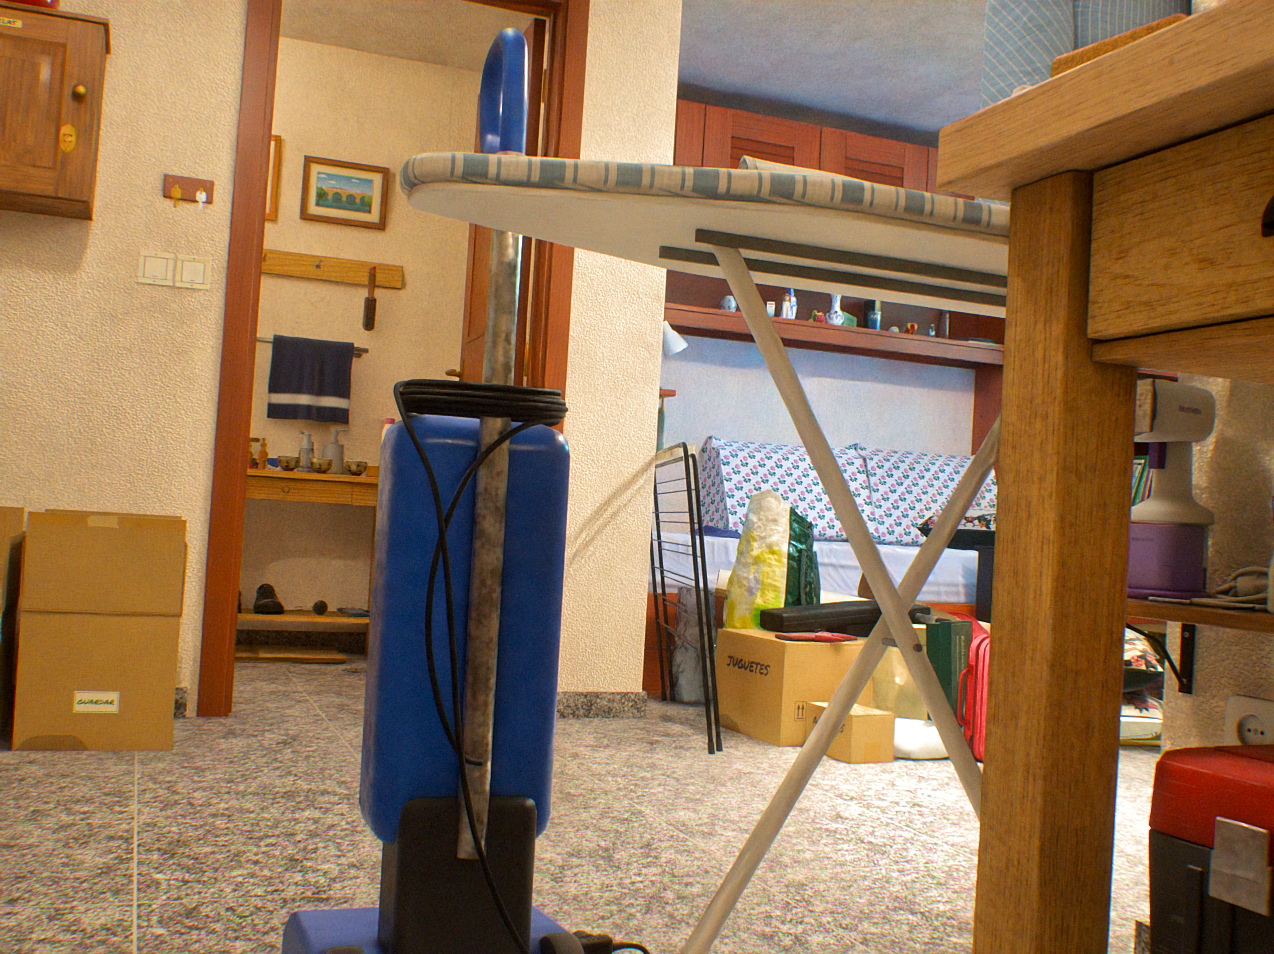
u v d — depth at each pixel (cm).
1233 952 78.9
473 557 132.8
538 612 136.7
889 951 170.2
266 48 326.2
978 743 319.2
